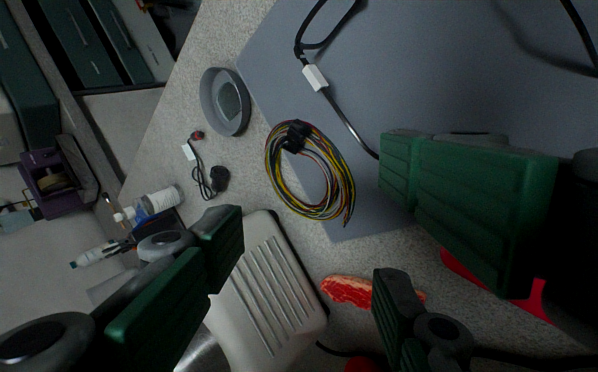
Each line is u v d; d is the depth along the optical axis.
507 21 0.164
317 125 0.286
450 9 0.179
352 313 0.363
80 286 1.345
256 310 0.317
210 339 0.304
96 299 1.097
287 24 0.264
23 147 1.197
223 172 0.426
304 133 0.280
